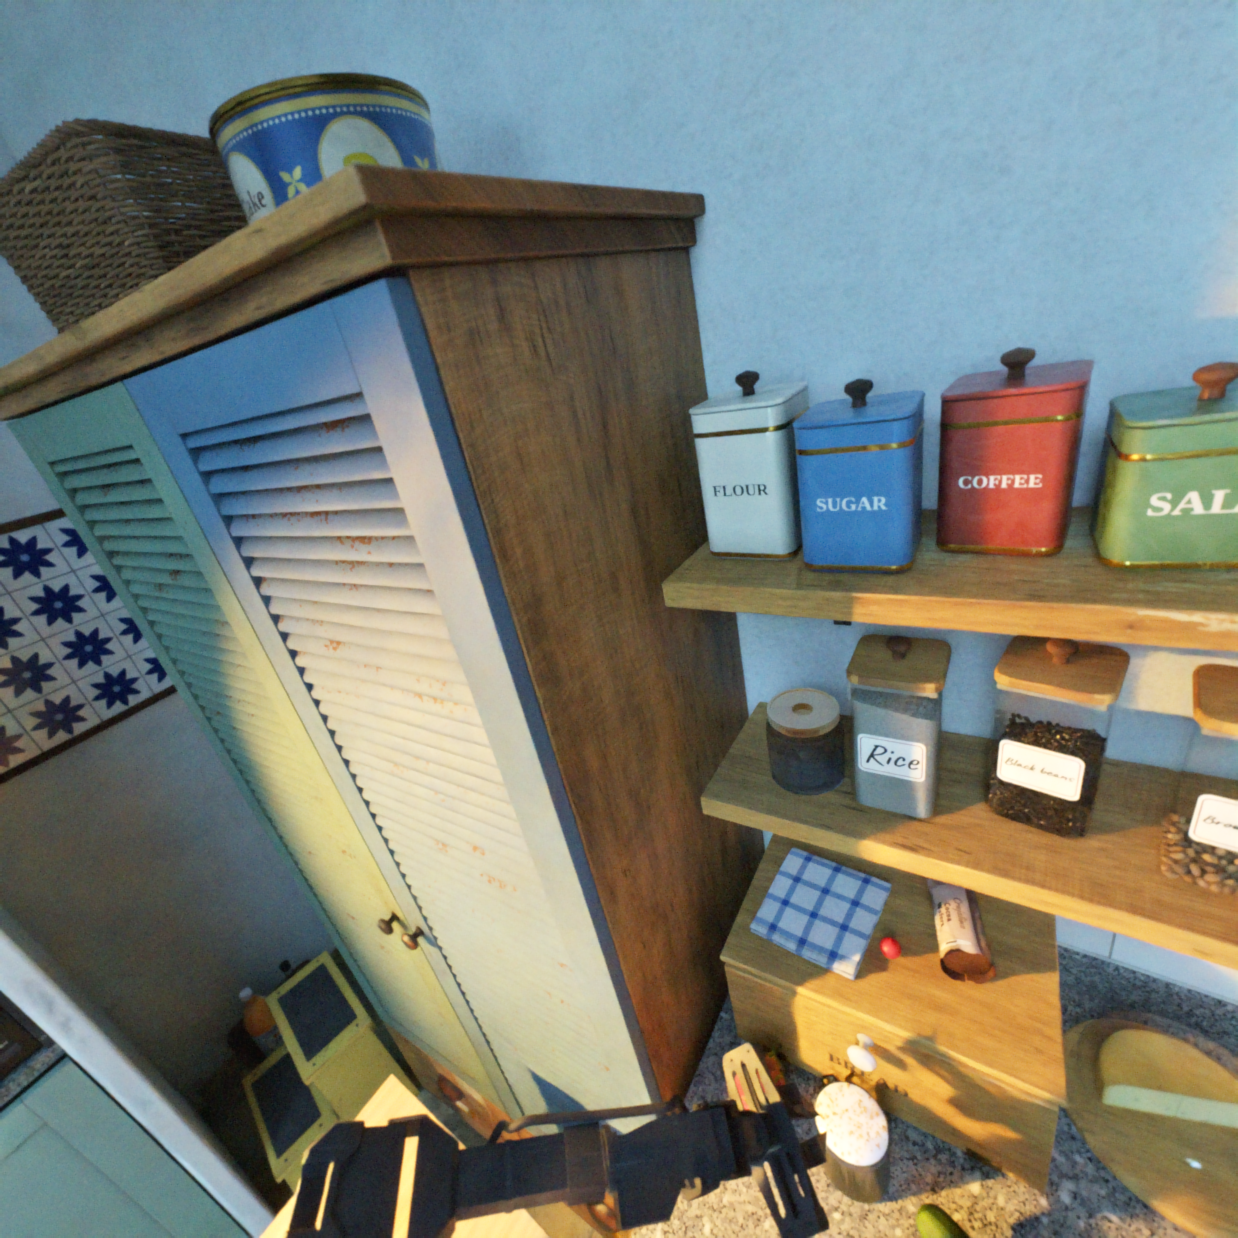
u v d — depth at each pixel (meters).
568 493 0.571
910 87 0.561
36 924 1.555
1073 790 0.619
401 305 0.408
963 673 0.795
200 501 0.701
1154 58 0.487
